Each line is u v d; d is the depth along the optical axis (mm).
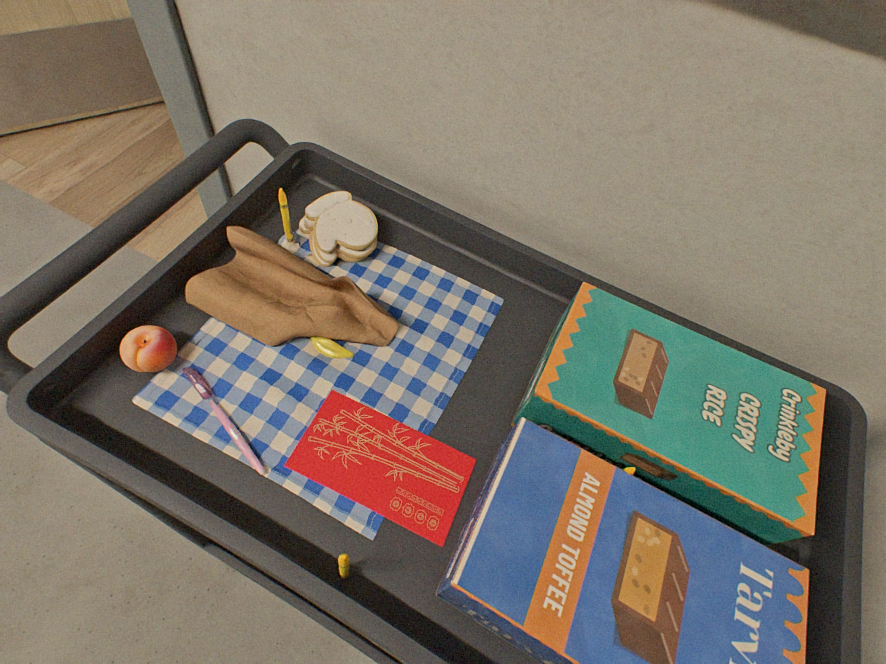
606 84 507
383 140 690
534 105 555
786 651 408
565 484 449
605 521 438
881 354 590
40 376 492
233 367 564
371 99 651
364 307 609
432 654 415
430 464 533
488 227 655
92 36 1625
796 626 418
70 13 1561
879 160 458
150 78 1792
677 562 429
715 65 457
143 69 1761
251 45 683
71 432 470
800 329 610
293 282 624
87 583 1125
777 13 417
